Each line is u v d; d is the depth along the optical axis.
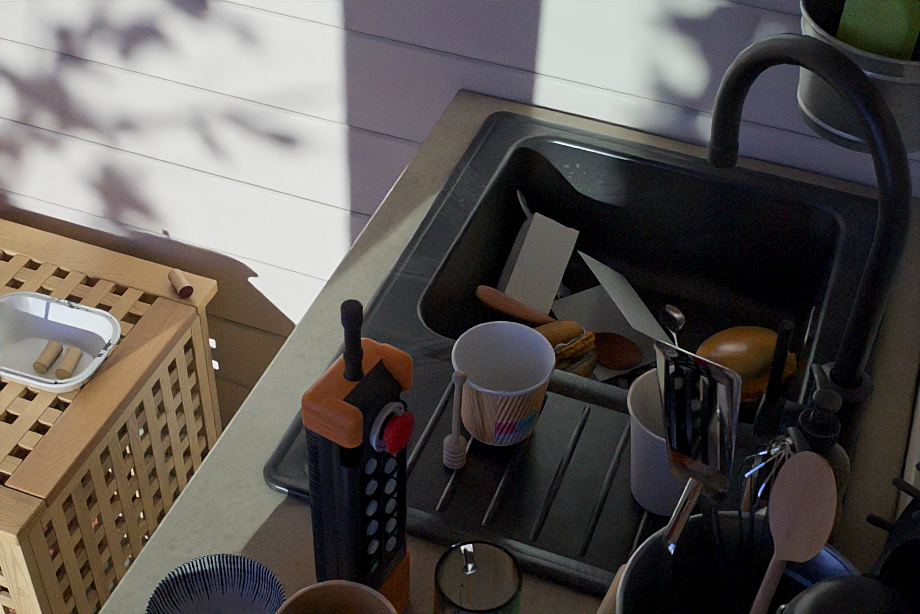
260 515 1.118
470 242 1.420
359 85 1.658
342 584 0.909
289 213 1.847
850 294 1.336
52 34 1.792
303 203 1.825
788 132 1.485
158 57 1.749
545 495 1.140
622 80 1.515
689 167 1.485
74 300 2.038
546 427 1.198
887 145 0.947
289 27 1.640
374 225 1.404
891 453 1.190
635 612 0.903
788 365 1.392
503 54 1.551
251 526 1.109
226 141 1.804
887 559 0.770
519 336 1.178
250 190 1.845
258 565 1.029
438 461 1.164
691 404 0.859
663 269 1.572
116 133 1.872
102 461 1.791
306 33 1.636
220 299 2.022
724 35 1.434
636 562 0.868
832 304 1.325
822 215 1.450
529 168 1.542
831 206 1.442
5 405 1.739
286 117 1.736
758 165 1.503
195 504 1.124
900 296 1.346
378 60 1.622
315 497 0.904
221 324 2.060
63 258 1.955
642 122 1.542
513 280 1.485
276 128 1.755
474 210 1.419
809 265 1.493
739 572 0.929
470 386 1.119
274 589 1.024
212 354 2.117
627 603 0.875
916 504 0.819
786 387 1.397
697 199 1.500
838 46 1.163
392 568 0.997
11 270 1.933
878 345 1.293
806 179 1.486
